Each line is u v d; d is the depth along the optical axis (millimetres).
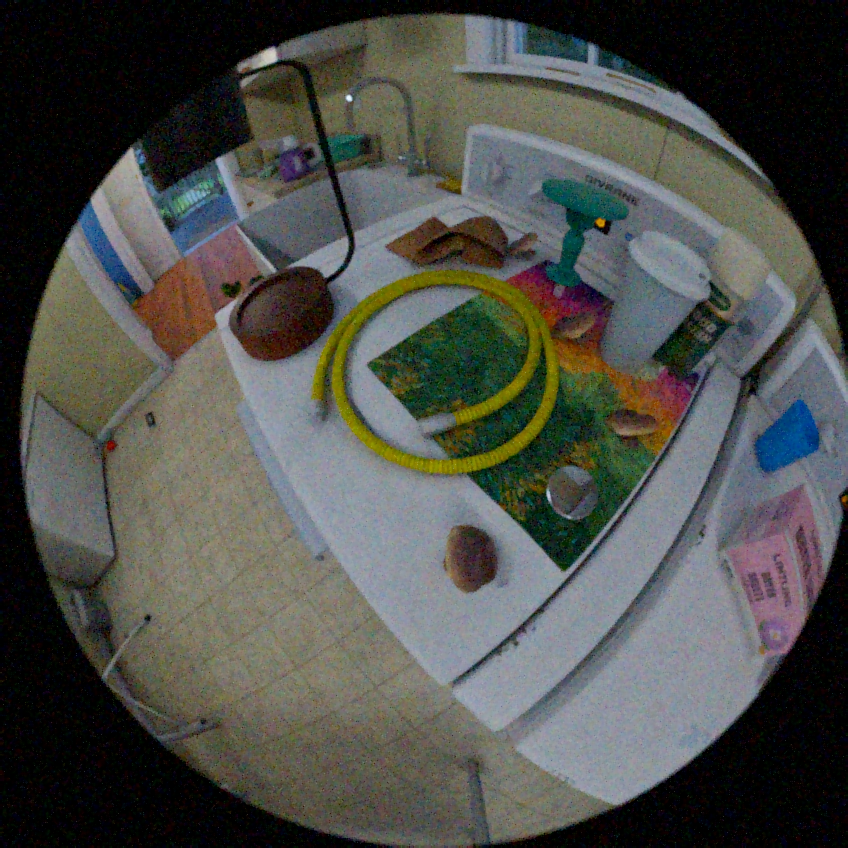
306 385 333
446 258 432
